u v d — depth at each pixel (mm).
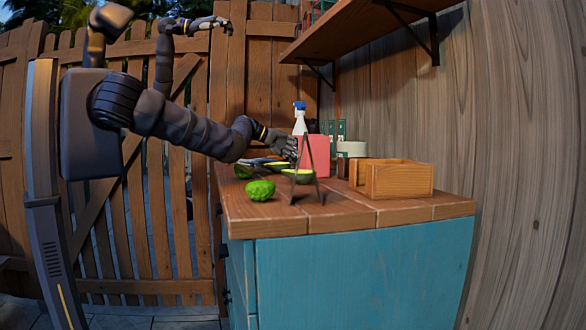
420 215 614
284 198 690
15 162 1287
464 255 669
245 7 1542
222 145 786
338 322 598
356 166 772
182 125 685
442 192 755
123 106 565
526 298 521
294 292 562
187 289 1674
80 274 1519
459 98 744
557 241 458
